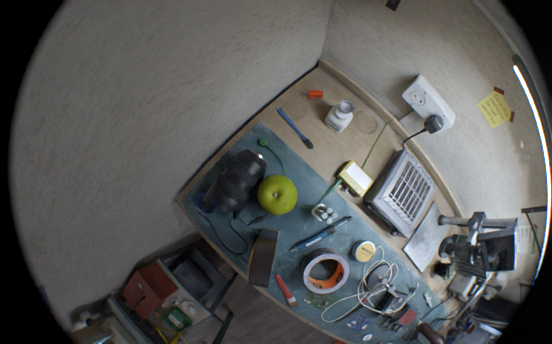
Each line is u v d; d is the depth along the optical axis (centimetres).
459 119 24.6
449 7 8.9
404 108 39.2
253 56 29.0
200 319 53.3
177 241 77.1
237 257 39.3
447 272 29.9
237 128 47.7
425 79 26.6
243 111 43.2
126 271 42.4
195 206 41.8
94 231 19.3
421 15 15.3
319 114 46.6
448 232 39.0
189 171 42.9
